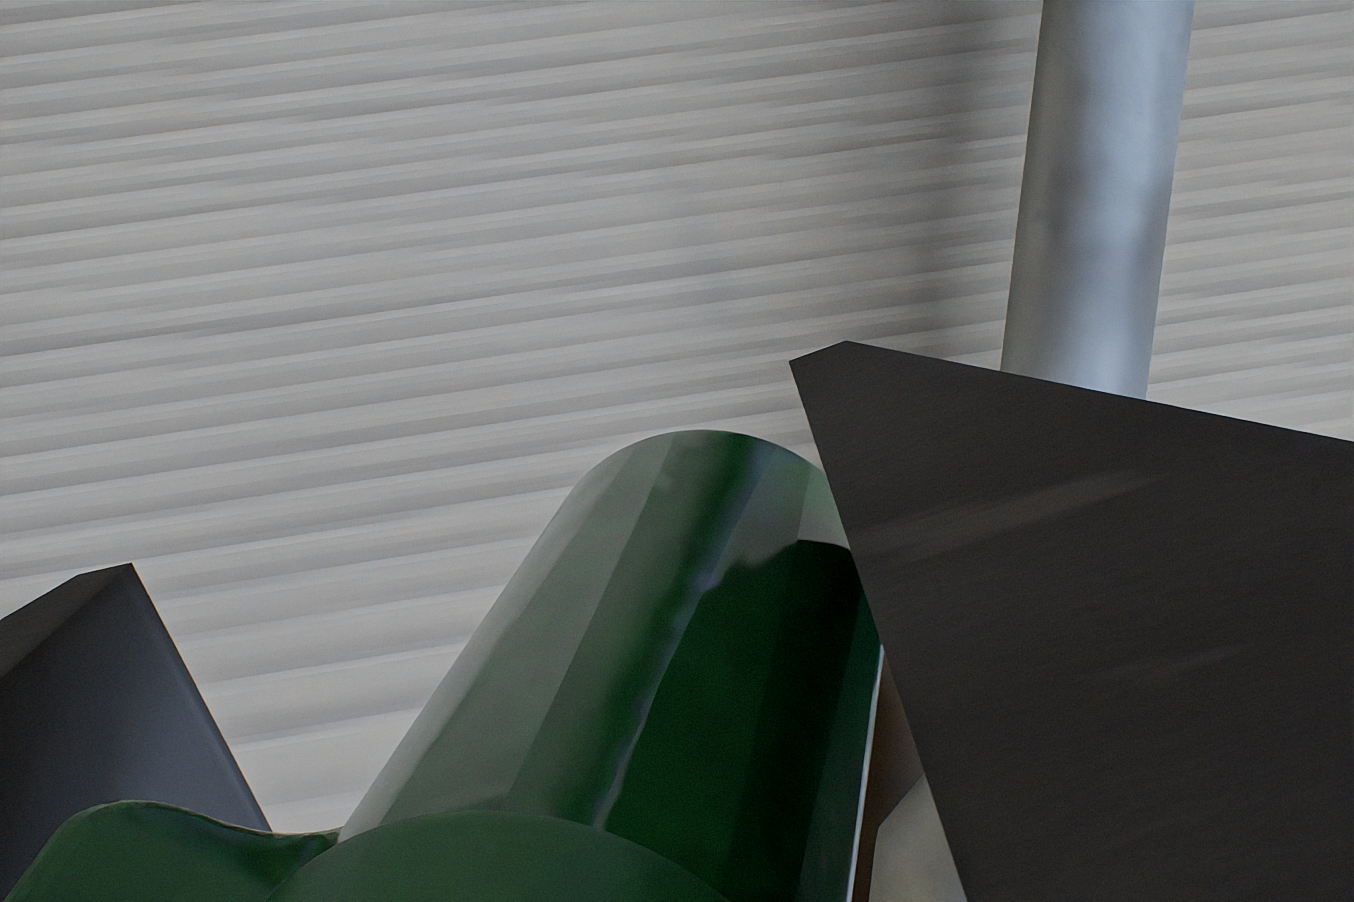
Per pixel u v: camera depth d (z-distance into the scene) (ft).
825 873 0.195
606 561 0.216
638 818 0.179
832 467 0.186
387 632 0.520
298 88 0.504
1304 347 0.544
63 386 0.503
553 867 0.169
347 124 0.506
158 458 0.508
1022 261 0.483
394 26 0.505
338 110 0.505
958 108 0.526
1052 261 0.478
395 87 0.507
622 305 0.519
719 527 0.222
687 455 0.236
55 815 0.210
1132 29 0.471
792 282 0.524
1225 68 0.534
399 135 0.508
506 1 0.508
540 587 0.215
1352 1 0.537
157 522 0.509
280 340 0.509
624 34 0.513
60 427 0.504
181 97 0.500
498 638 0.208
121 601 0.229
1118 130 0.473
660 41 0.514
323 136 0.506
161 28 0.498
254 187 0.505
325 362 0.511
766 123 0.520
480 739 0.189
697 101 0.517
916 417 0.191
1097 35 0.472
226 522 0.512
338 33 0.504
